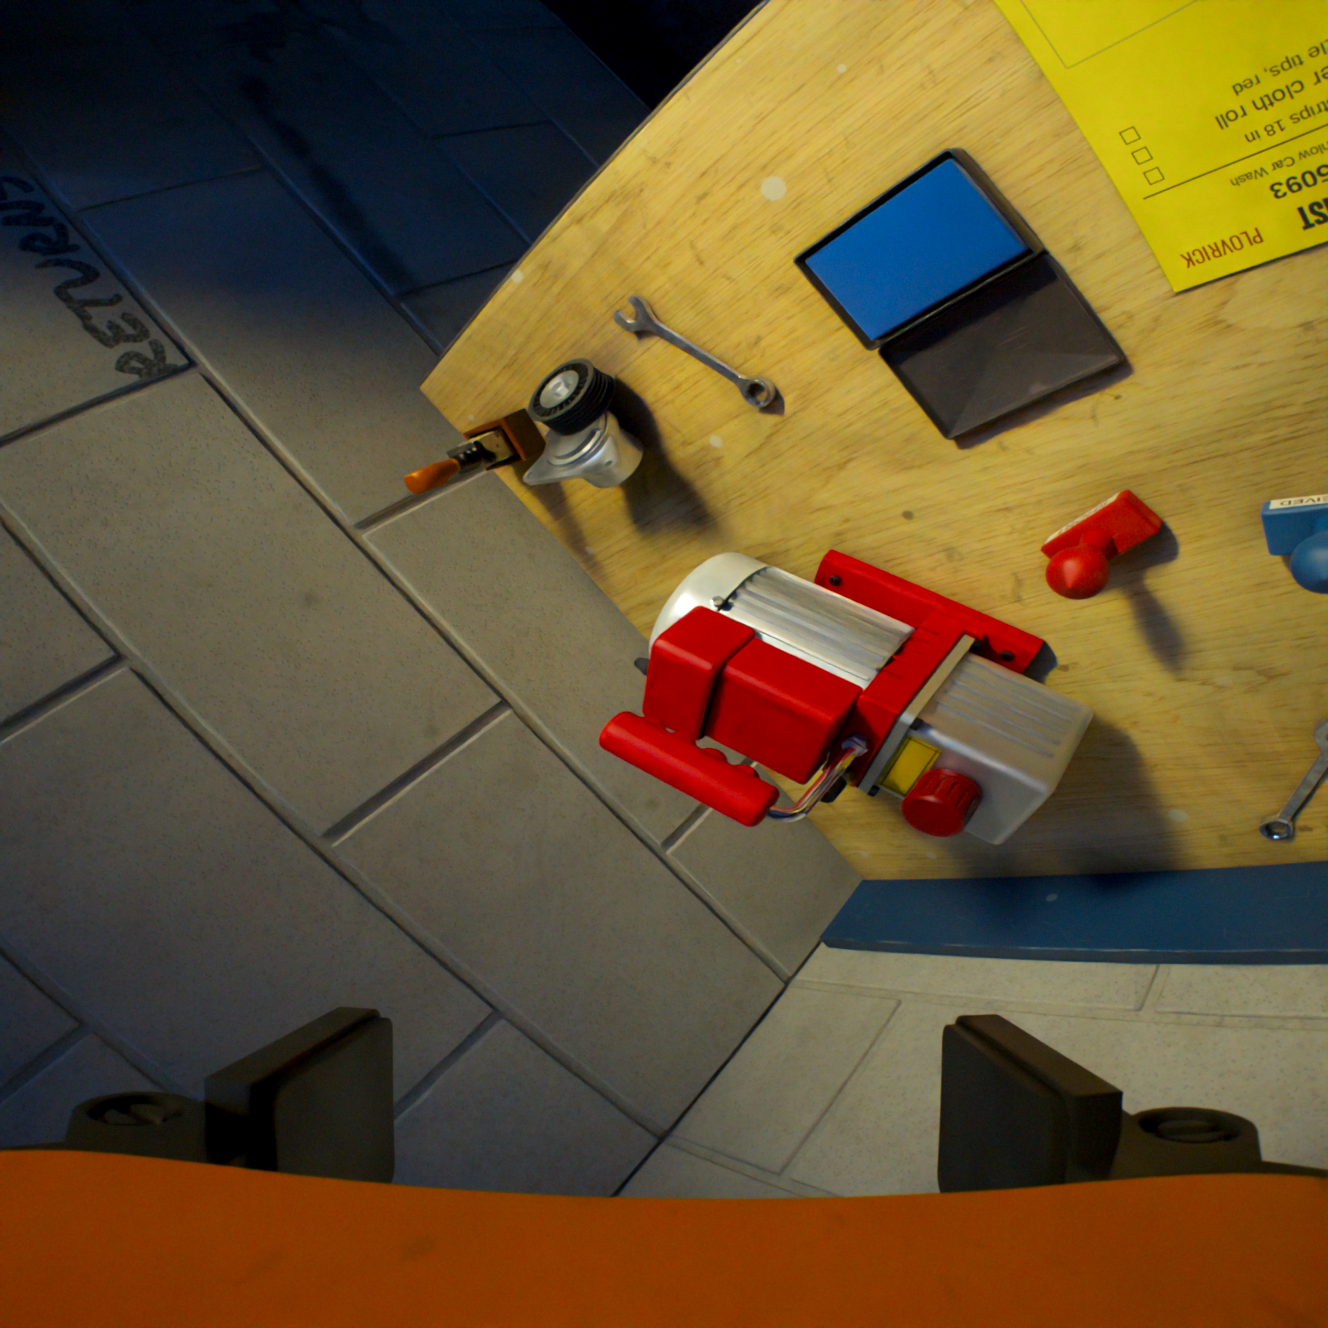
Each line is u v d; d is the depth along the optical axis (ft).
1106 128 1.010
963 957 2.197
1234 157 0.942
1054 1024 1.789
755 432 1.776
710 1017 2.357
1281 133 0.887
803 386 1.631
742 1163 1.934
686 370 1.761
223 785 1.824
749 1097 2.146
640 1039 2.217
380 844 1.987
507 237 2.735
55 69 1.939
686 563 2.183
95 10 2.047
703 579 1.742
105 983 1.567
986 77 1.051
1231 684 1.516
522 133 2.929
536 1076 2.028
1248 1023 1.476
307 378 2.194
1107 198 1.087
